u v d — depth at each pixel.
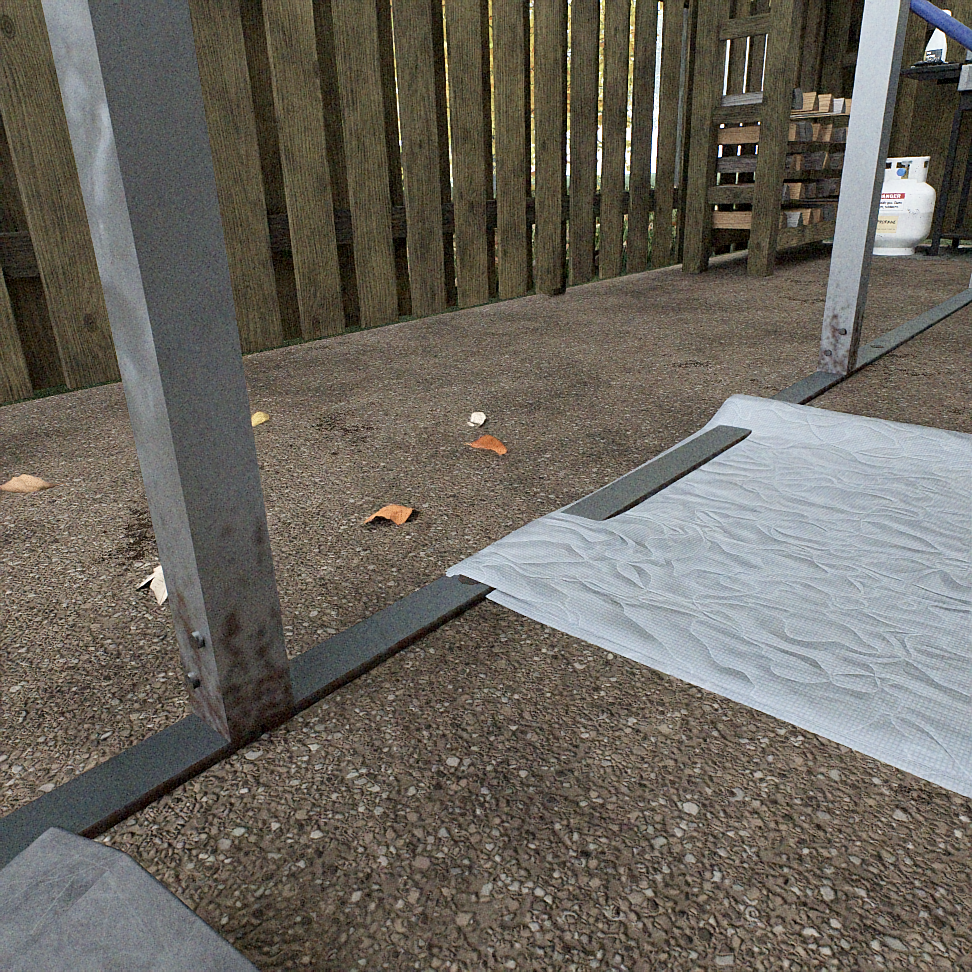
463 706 0.684
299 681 0.710
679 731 0.644
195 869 0.530
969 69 3.408
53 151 1.549
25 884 0.400
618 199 3.080
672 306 2.663
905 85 4.112
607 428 1.415
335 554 0.972
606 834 0.546
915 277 3.135
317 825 0.563
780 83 3.038
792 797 0.573
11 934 0.373
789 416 1.353
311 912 0.496
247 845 0.548
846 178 1.567
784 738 0.632
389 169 2.260
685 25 20.991
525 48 2.572
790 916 0.482
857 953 0.458
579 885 0.508
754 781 0.589
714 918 0.482
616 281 3.324
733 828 0.548
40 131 1.524
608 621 0.801
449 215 2.429
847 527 0.994
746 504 1.072
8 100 1.472
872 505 1.055
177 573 0.603
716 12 3.118
